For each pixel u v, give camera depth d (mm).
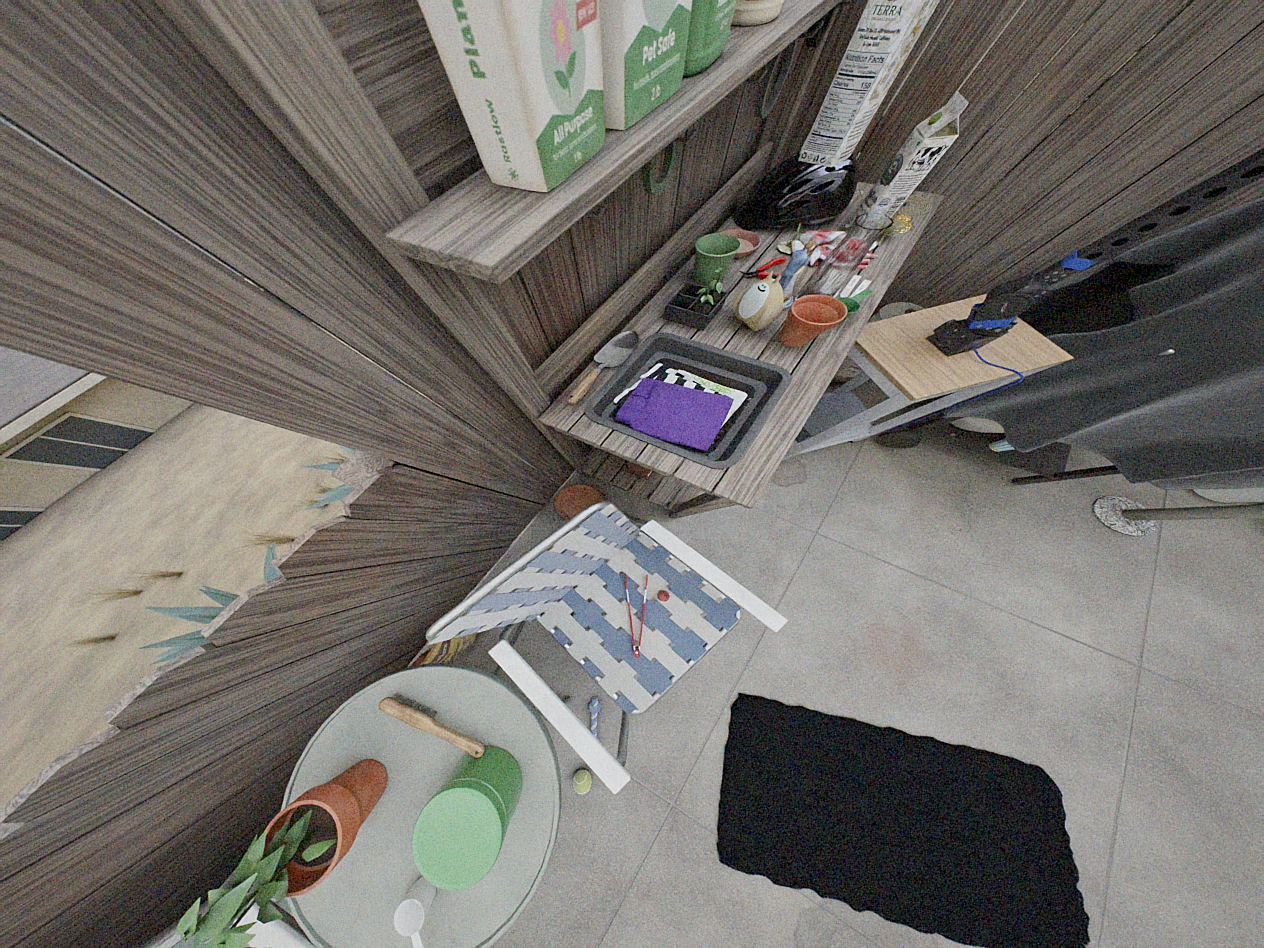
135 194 195
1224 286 633
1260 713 1002
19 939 470
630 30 233
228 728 569
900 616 1177
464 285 340
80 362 215
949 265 1139
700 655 830
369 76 206
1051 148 815
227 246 237
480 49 184
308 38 171
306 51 173
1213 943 832
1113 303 834
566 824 1014
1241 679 1037
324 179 221
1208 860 889
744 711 1090
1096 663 1081
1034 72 730
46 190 173
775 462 592
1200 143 721
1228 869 880
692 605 885
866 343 813
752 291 636
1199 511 1076
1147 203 829
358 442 432
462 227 246
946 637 1141
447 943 534
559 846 995
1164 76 670
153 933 812
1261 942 827
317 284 294
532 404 622
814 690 1107
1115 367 737
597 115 254
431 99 238
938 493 1346
